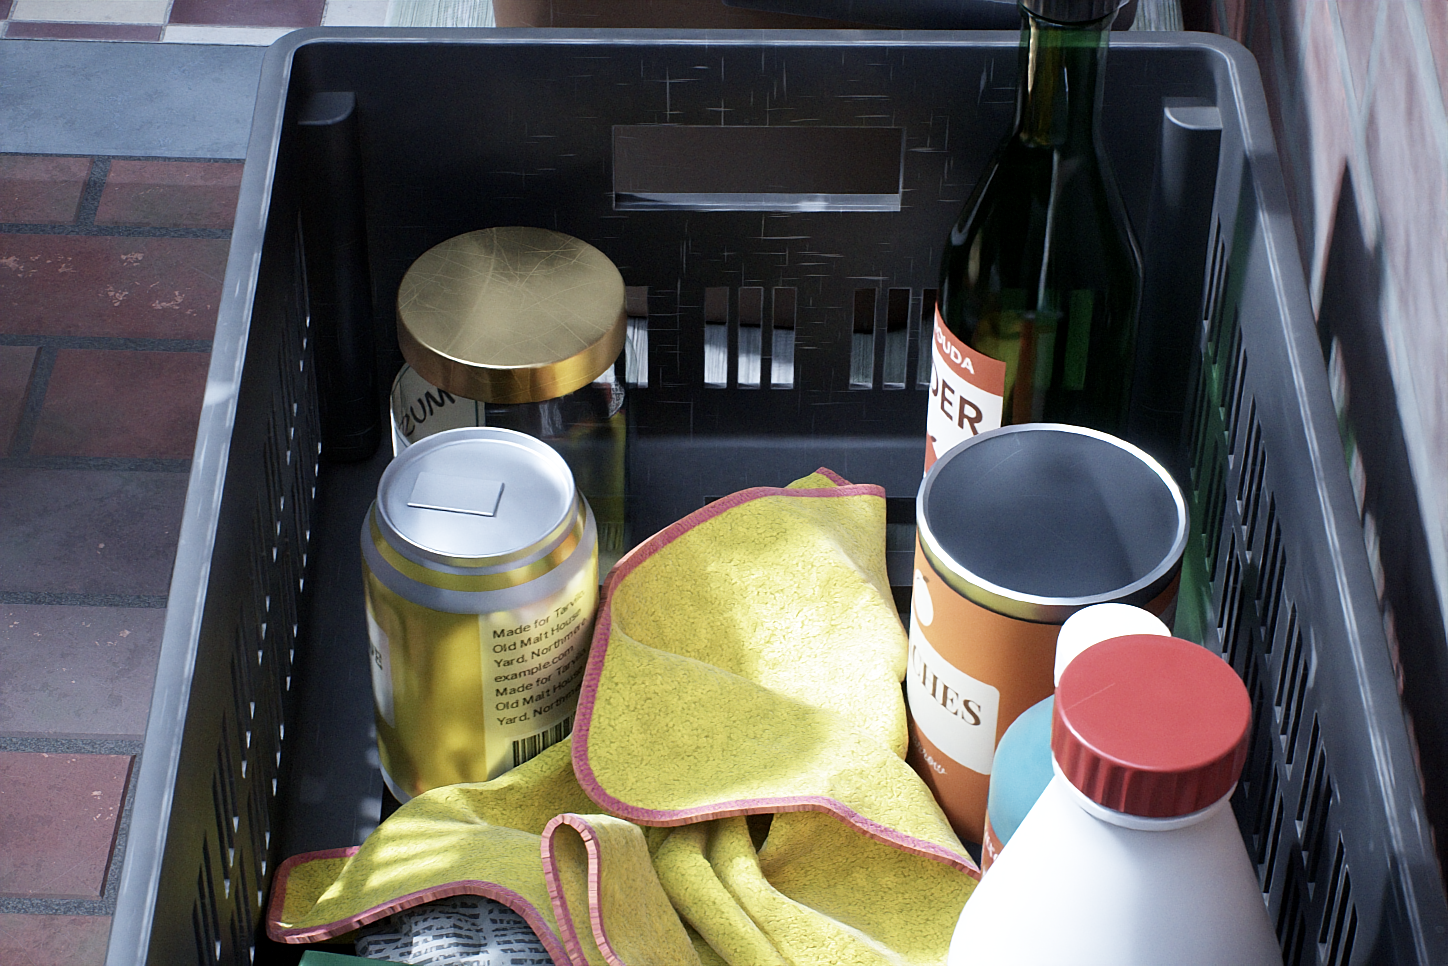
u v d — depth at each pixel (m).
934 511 0.937
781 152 1.114
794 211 1.045
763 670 0.985
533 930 0.879
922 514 0.918
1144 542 0.951
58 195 1.979
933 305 1.184
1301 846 0.871
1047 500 0.964
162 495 1.778
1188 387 1.070
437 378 0.982
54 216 1.963
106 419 1.825
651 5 1.076
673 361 1.085
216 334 0.896
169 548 1.747
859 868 0.951
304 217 1.020
